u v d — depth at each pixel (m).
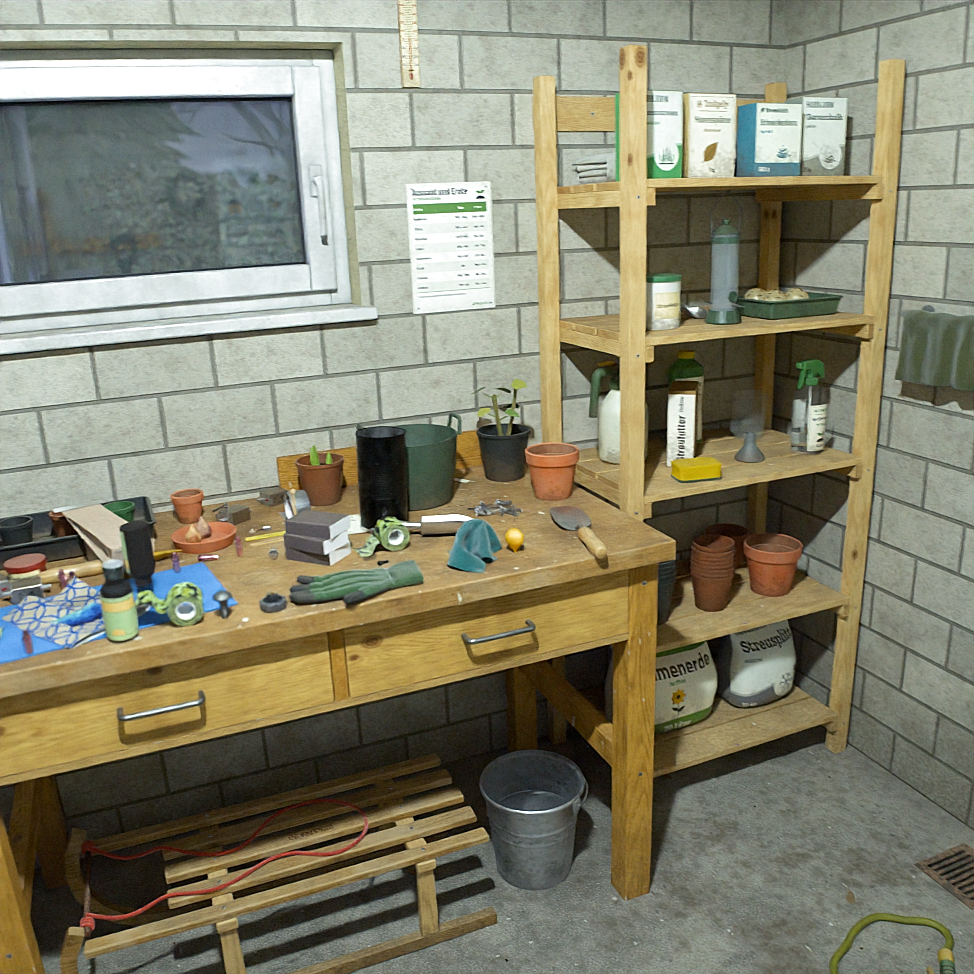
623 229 1.799
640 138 1.734
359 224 2.007
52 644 1.372
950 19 1.835
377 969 1.801
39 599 1.493
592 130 2.151
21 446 1.859
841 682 2.376
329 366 2.068
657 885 1.997
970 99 1.825
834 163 2.058
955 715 2.114
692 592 2.375
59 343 1.809
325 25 1.868
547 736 2.598
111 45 1.774
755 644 2.404
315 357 2.050
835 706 2.412
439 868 2.084
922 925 1.834
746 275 2.440
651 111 1.818
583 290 2.263
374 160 1.982
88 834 2.141
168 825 1.890
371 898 1.997
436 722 2.438
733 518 2.648
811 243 2.331
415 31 1.931
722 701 2.495
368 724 2.359
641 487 1.953
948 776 2.159
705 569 2.213
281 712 1.513
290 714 1.520
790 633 2.472
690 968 1.767
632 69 1.690
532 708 2.441
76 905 1.997
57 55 1.766
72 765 1.397
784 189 2.268
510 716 2.464
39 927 1.933
